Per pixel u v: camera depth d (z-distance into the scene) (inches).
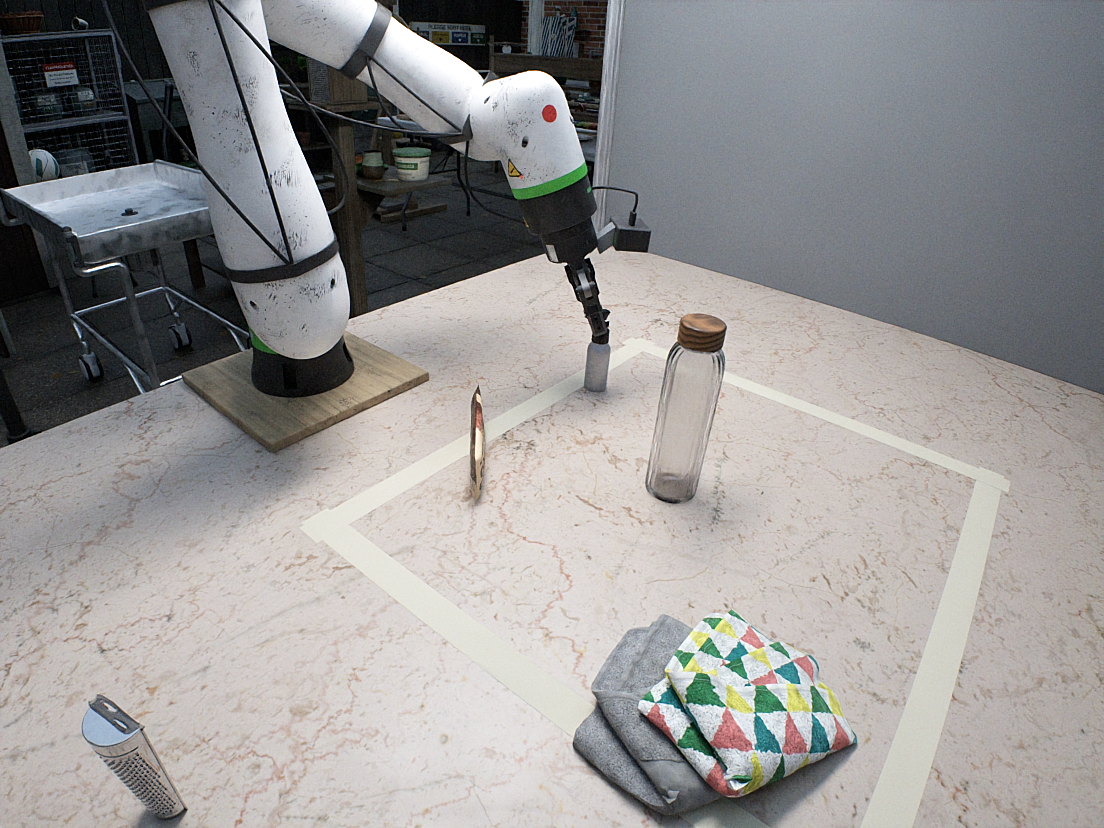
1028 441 35.88
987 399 40.28
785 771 17.31
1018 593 25.12
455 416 35.34
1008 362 45.75
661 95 55.94
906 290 48.92
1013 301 43.98
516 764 18.55
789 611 24.18
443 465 31.39
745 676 19.28
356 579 24.67
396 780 17.90
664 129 57.12
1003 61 38.49
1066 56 35.94
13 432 56.49
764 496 30.39
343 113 81.11
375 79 30.02
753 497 30.29
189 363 99.91
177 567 24.53
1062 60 36.19
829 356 44.61
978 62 39.51
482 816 17.14
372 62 29.13
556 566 25.85
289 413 33.60
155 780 15.05
